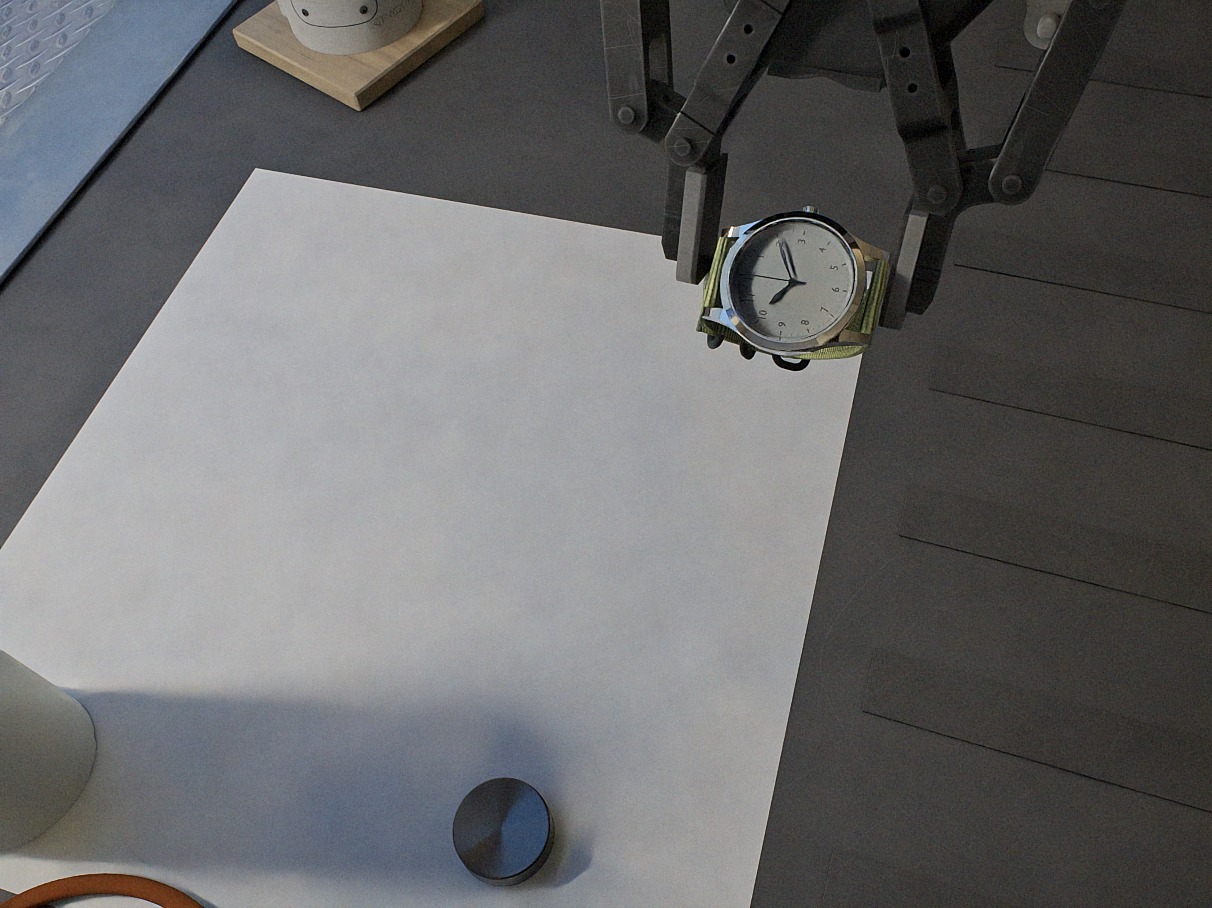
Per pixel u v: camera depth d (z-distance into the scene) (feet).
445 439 1.754
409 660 1.542
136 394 1.849
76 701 1.516
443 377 1.827
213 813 1.437
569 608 1.571
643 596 1.574
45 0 2.721
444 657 1.541
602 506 1.664
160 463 1.764
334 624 1.581
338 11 2.177
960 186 0.906
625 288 1.913
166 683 1.546
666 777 1.425
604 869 1.365
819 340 0.962
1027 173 0.878
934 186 0.909
